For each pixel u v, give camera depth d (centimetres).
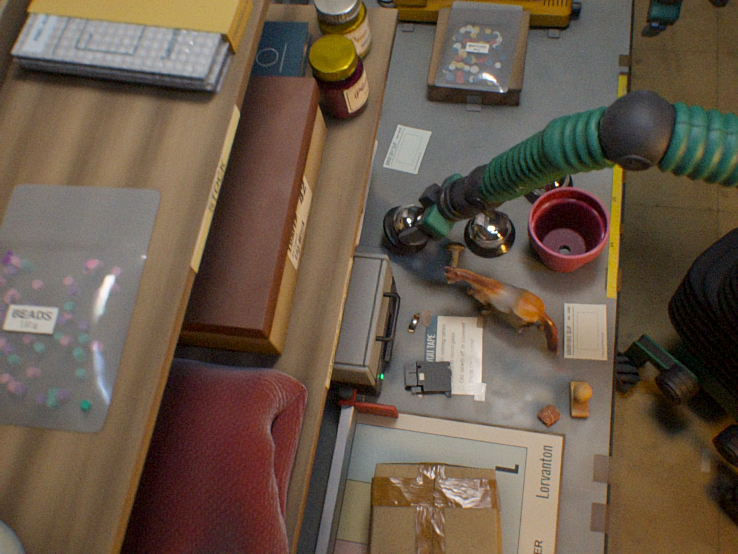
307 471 89.4
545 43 168.9
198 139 73.5
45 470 62.6
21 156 75.7
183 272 68.0
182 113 75.0
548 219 146.4
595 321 142.4
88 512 60.7
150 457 83.6
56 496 61.6
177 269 68.2
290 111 96.1
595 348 140.4
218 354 96.8
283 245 90.3
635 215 242.0
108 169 73.6
